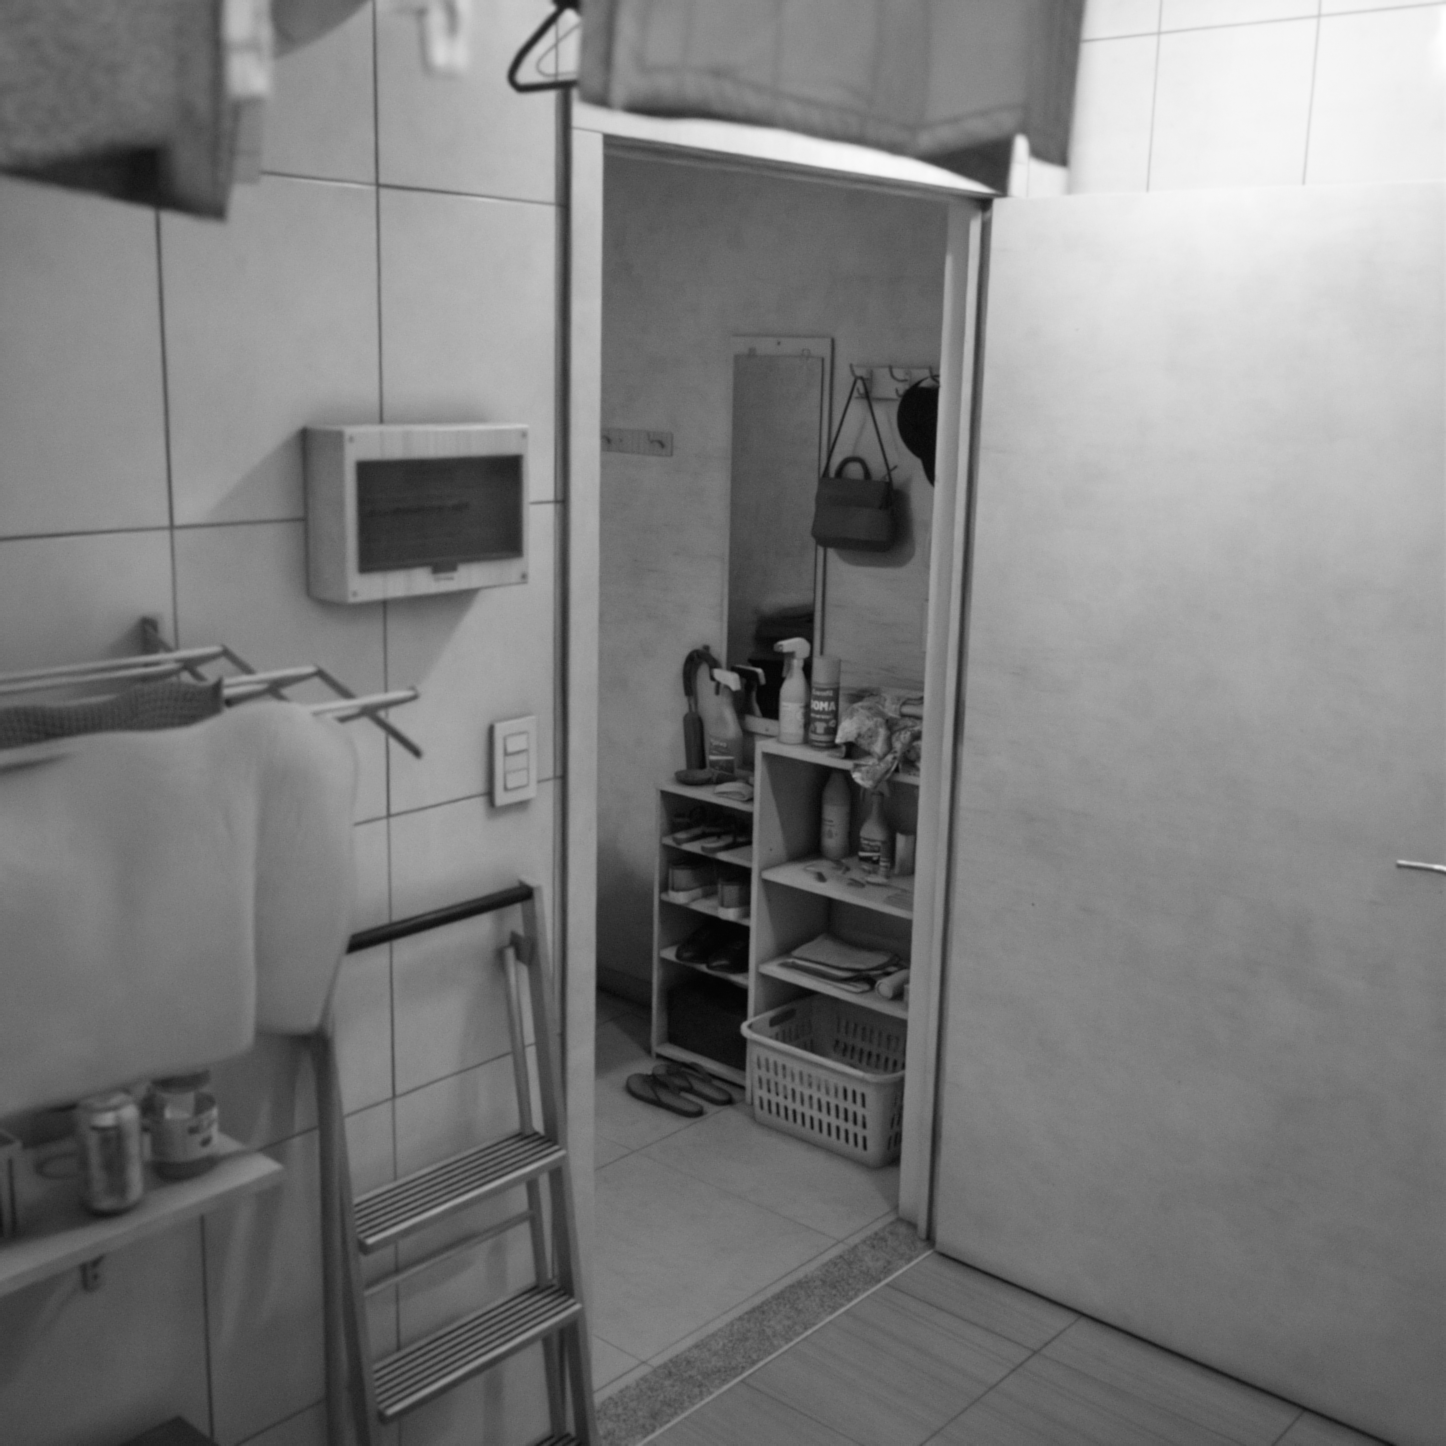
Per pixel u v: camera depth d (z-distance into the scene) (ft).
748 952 14.169
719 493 14.485
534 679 8.018
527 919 8.054
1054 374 10.129
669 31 3.011
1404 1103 9.381
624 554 15.321
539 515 7.878
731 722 14.434
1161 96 10.416
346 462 6.693
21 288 5.886
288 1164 7.366
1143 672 10.033
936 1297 11.156
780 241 13.681
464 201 7.266
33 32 2.410
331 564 6.836
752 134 8.507
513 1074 8.331
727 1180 12.659
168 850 4.724
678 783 14.242
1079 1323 10.905
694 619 14.882
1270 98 9.986
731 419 14.230
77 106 2.435
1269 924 9.746
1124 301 9.771
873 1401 10.036
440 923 7.603
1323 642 9.302
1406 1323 9.558
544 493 7.879
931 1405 10.011
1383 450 8.943
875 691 13.272
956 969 11.229
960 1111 11.377
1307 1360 9.988
